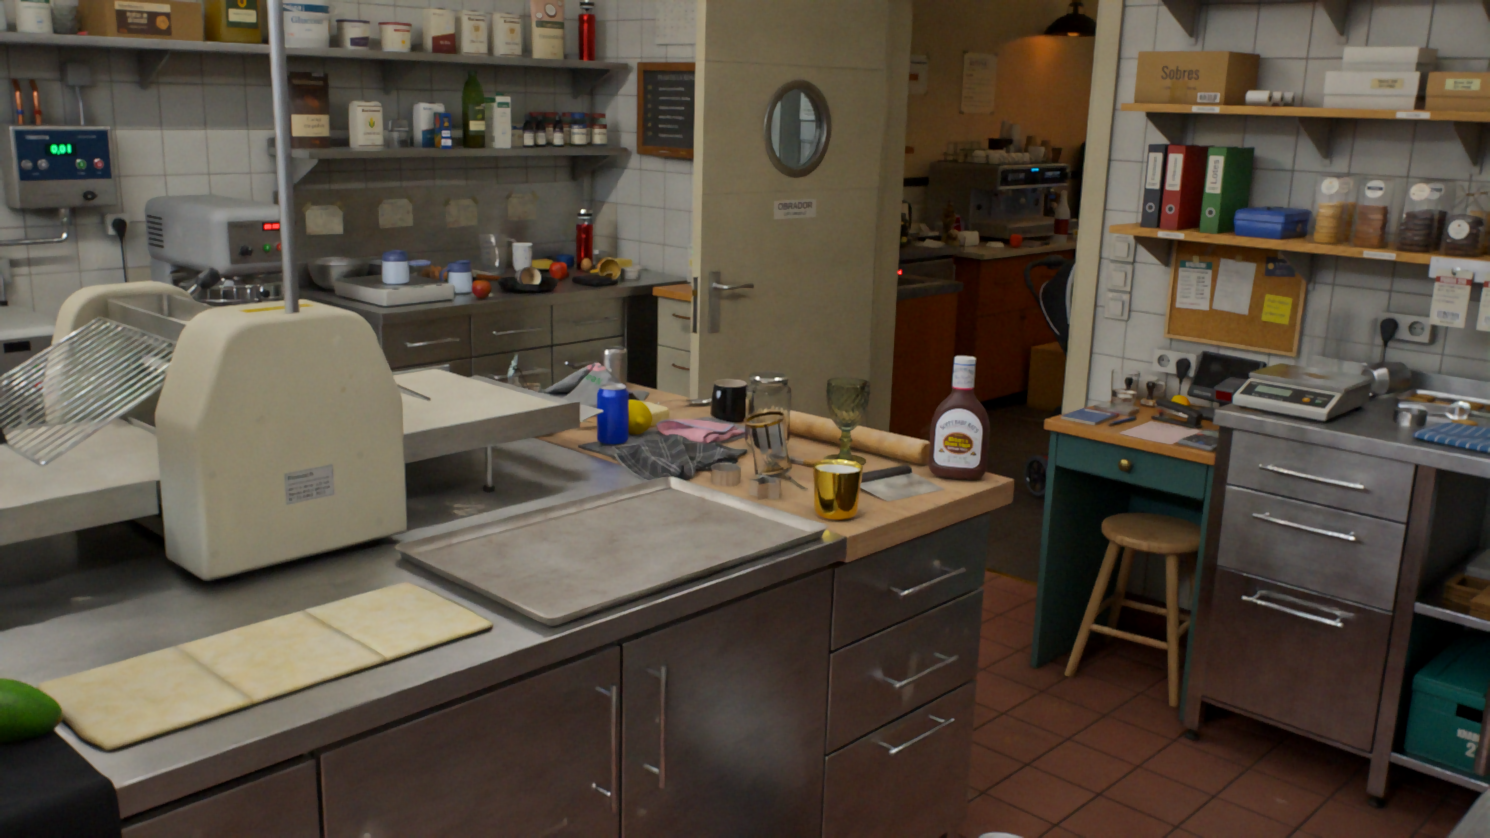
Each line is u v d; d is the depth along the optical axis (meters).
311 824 1.587
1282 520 3.142
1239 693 3.330
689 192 5.291
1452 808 3.154
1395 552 3.010
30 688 1.451
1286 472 3.113
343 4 4.723
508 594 1.916
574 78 5.515
